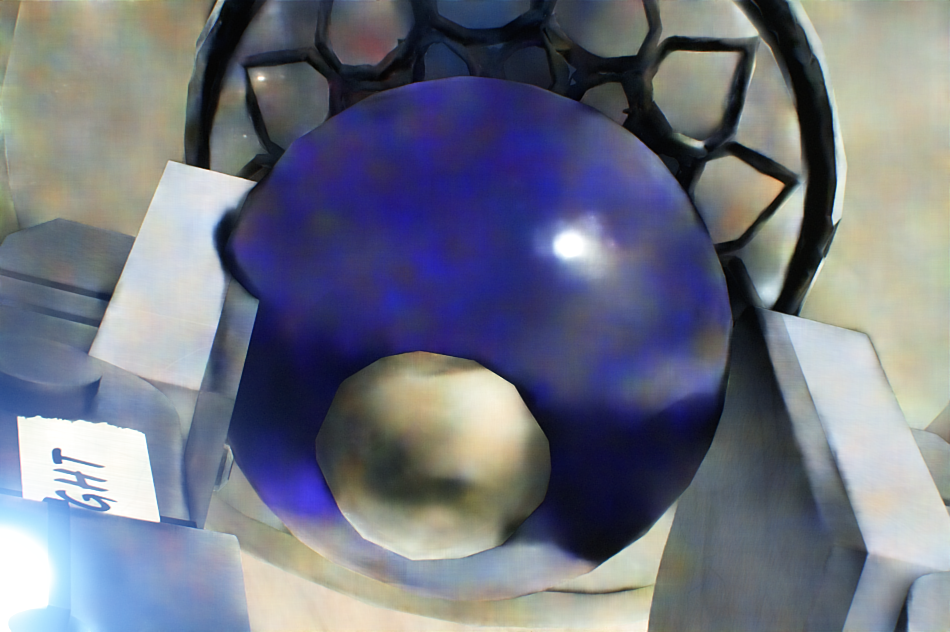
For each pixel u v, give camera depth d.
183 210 0.135
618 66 0.142
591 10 0.141
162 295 0.122
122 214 0.157
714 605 0.136
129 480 0.098
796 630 0.117
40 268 0.133
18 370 0.102
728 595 0.133
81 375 0.103
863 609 0.115
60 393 0.102
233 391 0.113
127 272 0.124
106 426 0.102
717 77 0.143
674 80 0.143
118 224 0.158
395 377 0.120
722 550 0.138
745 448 0.138
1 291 0.129
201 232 0.132
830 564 0.114
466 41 0.142
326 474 0.122
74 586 0.078
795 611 0.118
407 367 0.120
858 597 0.115
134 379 0.108
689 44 0.142
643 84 0.142
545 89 0.142
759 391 0.138
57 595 0.076
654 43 0.142
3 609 0.075
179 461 0.101
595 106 0.142
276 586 0.269
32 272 0.132
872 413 0.133
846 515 0.118
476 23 0.142
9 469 0.097
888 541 0.116
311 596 0.269
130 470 0.098
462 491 0.119
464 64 0.142
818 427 0.128
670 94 0.143
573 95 0.142
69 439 0.100
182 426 0.112
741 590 0.130
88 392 0.103
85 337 0.126
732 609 0.132
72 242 0.138
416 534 0.120
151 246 0.128
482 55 0.142
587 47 0.142
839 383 0.136
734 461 0.140
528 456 0.120
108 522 0.082
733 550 0.135
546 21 0.141
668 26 0.142
